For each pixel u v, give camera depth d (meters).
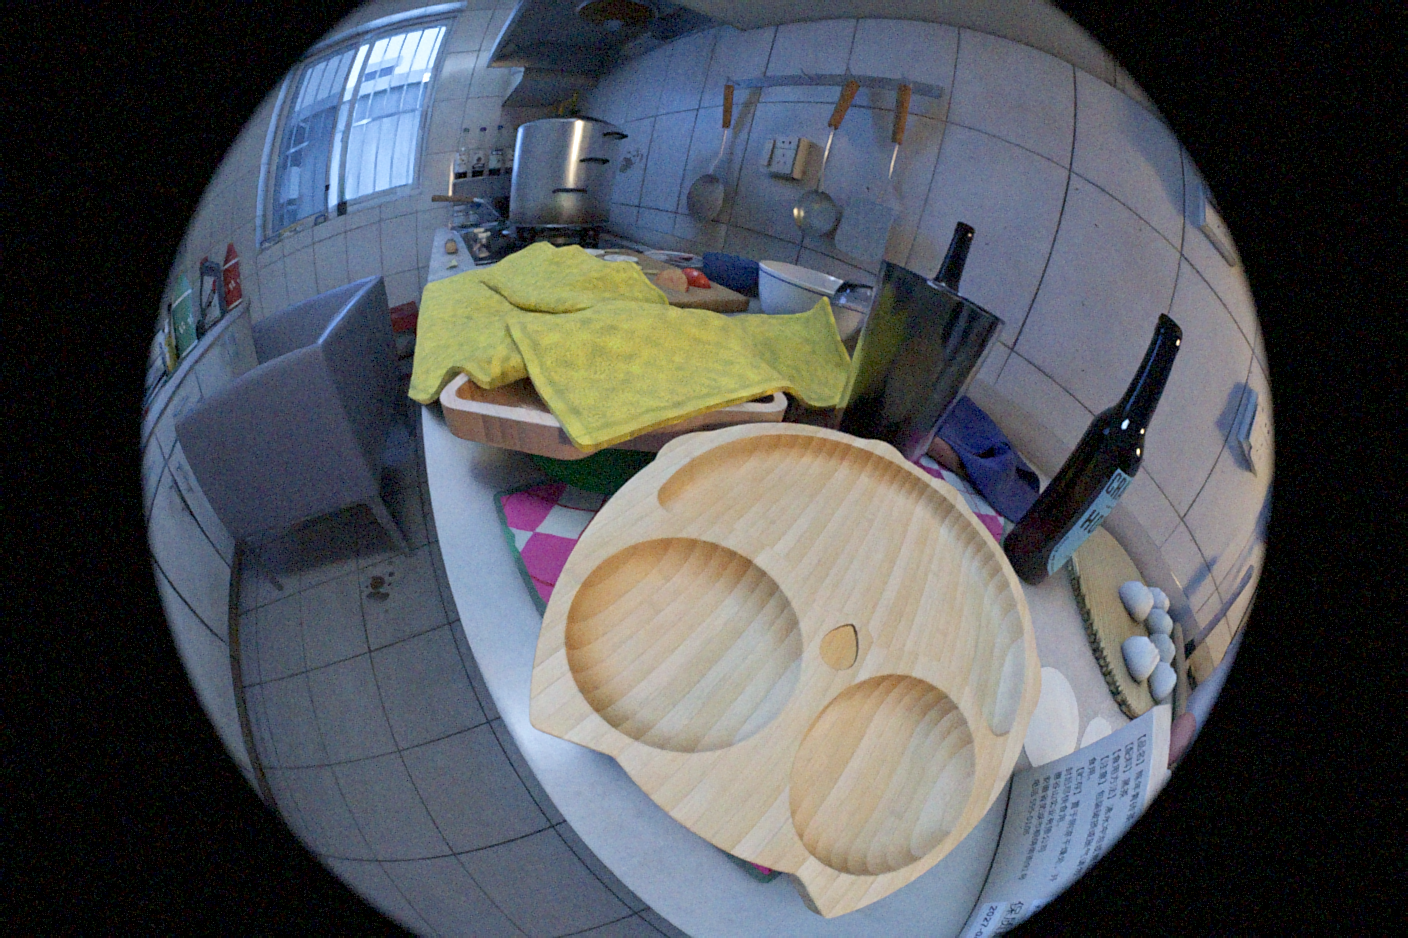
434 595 0.771
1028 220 0.265
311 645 0.450
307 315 0.582
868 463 0.178
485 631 0.116
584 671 0.081
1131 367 0.207
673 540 0.112
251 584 0.400
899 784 0.063
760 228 0.622
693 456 0.144
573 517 0.169
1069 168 0.170
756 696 0.086
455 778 0.418
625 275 0.394
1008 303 0.340
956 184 0.323
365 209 0.827
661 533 0.112
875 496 0.168
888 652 0.089
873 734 0.078
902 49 0.237
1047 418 0.337
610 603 0.101
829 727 0.080
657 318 0.214
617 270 0.390
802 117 0.445
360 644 0.555
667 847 0.066
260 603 0.391
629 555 0.108
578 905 0.238
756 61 0.432
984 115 0.225
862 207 0.421
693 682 0.088
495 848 0.306
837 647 0.091
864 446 0.176
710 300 0.450
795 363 0.274
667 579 0.113
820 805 0.060
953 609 0.119
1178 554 0.143
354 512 0.850
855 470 0.179
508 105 0.942
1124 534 0.236
